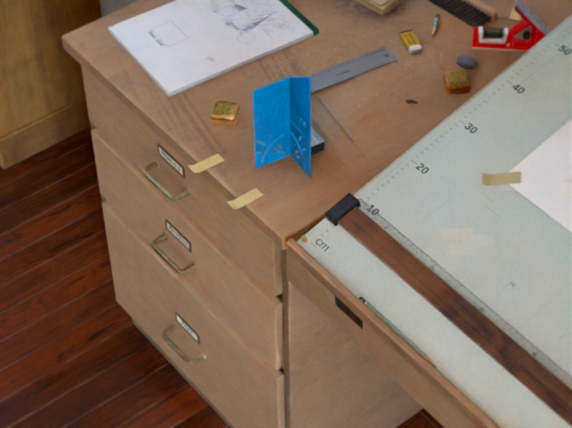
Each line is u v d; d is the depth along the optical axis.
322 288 2.049
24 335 2.900
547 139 2.039
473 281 1.929
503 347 1.850
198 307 2.477
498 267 1.934
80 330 2.907
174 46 2.343
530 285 1.906
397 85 2.278
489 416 1.807
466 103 2.104
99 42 2.368
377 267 1.977
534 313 1.880
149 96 2.266
